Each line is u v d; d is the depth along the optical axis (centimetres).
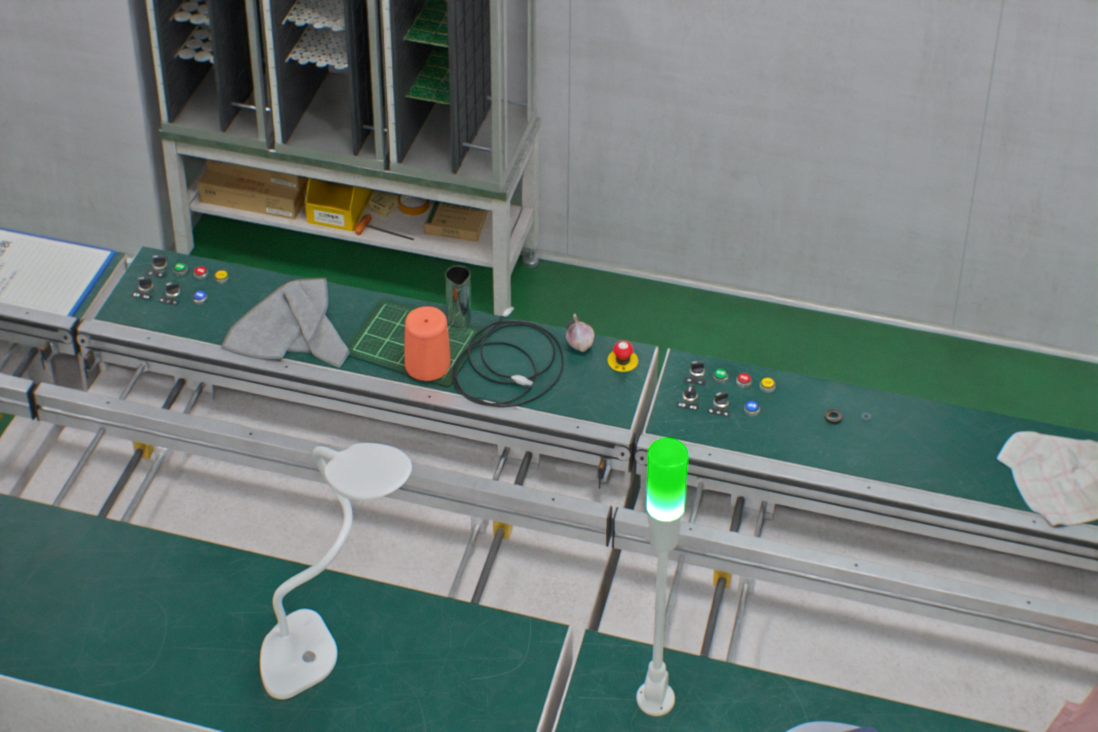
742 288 520.2
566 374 348.6
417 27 475.2
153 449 347.3
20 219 536.7
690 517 327.2
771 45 476.8
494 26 454.1
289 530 335.2
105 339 357.4
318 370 349.6
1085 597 323.0
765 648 314.4
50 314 362.1
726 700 290.5
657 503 264.8
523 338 356.4
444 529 335.3
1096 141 465.4
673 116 496.6
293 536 334.0
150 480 339.6
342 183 526.9
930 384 491.9
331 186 525.8
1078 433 336.3
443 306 363.7
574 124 506.9
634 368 349.8
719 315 513.5
